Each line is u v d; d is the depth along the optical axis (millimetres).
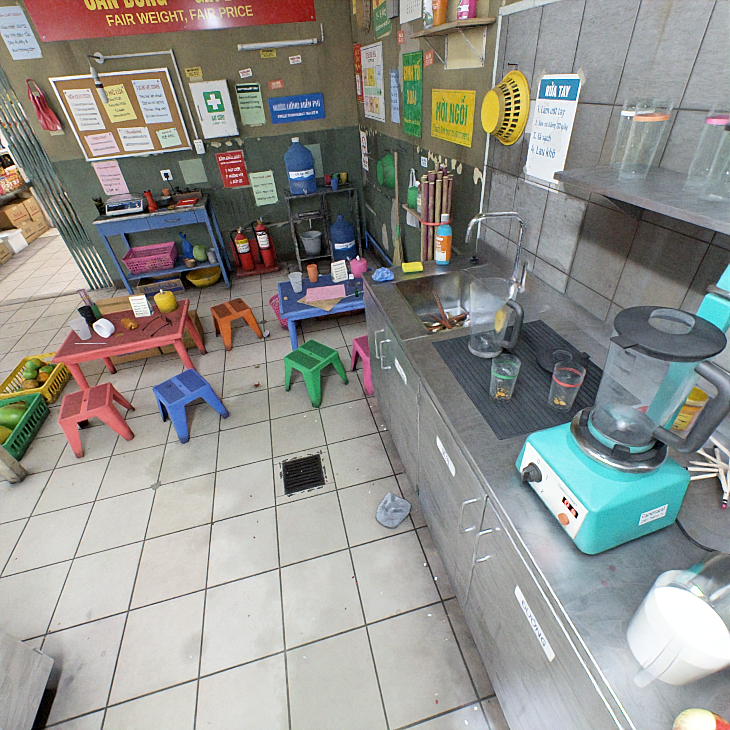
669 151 924
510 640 937
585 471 712
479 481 929
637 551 730
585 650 618
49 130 3184
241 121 3481
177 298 3756
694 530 752
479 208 1850
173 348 2980
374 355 1973
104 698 1305
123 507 1903
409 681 1278
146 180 3562
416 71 2208
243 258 3990
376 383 2096
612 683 581
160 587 1583
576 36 1111
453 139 1952
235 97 3372
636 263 1074
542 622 749
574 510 703
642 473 668
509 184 1568
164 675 1344
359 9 2827
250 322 2956
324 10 3185
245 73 3293
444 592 1484
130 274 3669
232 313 2875
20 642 1192
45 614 1534
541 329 1337
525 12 1285
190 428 2308
